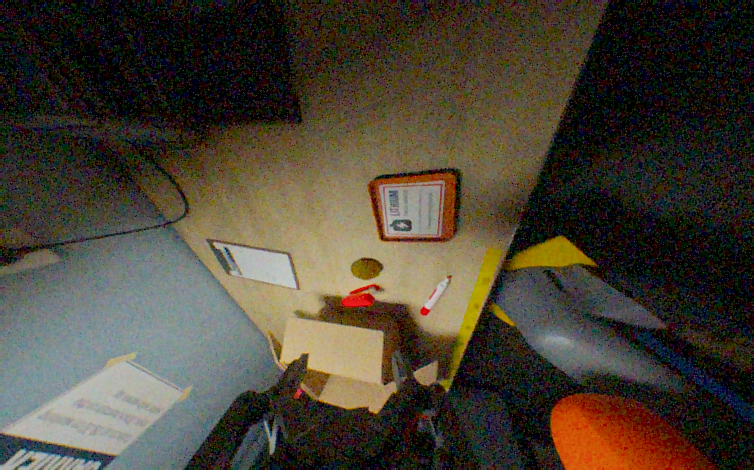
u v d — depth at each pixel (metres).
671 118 0.699
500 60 0.165
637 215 0.904
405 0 0.157
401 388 0.126
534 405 2.339
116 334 0.367
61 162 0.299
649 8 0.578
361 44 0.179
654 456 0.171
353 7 0.166
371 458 0.080
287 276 0.436
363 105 0.208
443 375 0.564
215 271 0.510
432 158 0.223
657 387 0.243
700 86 0.641
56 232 0.299
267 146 0.262
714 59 0.604
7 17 0.136
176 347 0.461
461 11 0.154
